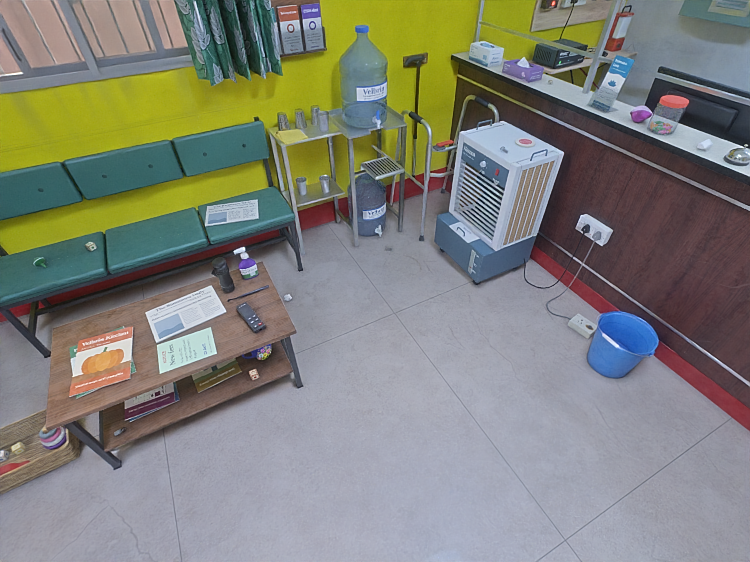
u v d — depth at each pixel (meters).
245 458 1.726
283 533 1.520
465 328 2.225
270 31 1.899
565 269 2.326
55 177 1.930
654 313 1.998
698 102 1.718
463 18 2.491
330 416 1.859
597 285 2.248
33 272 1.956
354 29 2.231
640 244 1.942
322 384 1.982
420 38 2.440
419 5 2.317
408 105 2.686
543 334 2.187
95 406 1.420
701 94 1.720
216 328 1.669
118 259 2.018
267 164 2.425
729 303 1.682
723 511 1.554
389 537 1.505
